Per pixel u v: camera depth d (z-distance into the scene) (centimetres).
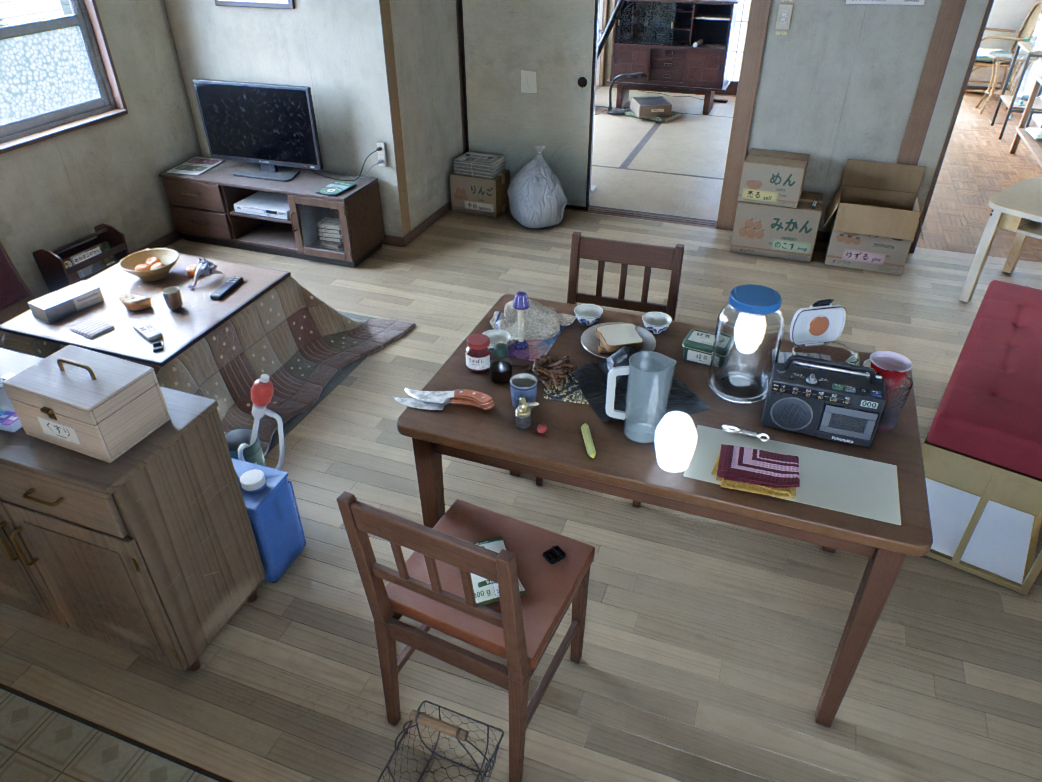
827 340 184.3
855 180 414.7
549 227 464.1
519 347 206.0
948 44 369.0
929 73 378.3
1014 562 229.3
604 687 197.2
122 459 165.2
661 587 225.2
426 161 446.7
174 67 424.6
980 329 251.6
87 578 183.5
